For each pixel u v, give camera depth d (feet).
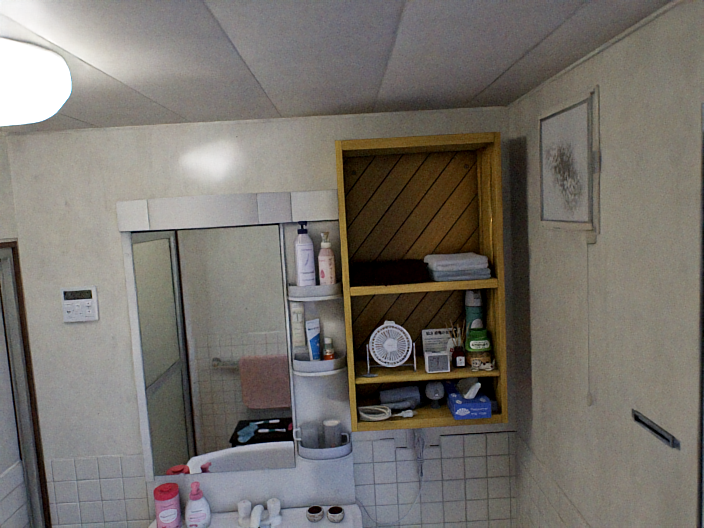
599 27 3.263
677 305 3.021
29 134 5.757
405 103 5.343
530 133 5.193
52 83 3.091
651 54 3.134
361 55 3.578
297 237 5.639
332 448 5.746
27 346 5.954
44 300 5.960
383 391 5.757
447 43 3.417
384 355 6.049
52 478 6.149
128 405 6.097
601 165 3.812
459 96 5.142
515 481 6.233
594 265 4.007
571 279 4.433
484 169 5.554
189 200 5.401
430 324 6.020
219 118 5.597
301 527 5.834
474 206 5.892
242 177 5.854
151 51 3.245
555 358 4.880
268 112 5.416
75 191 5.843
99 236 5.897
